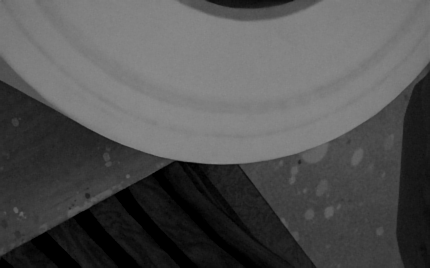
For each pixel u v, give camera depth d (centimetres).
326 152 142.2
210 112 21.8
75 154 31.7
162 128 21.4
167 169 98.9
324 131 23.2
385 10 23.3
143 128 21.2
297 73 22.6
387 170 147.5
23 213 31.2
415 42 23.9
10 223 31.1
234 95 22.0
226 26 21.5
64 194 31.7
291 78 22.5
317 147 141.4
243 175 121.8
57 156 31.4
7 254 95.7
